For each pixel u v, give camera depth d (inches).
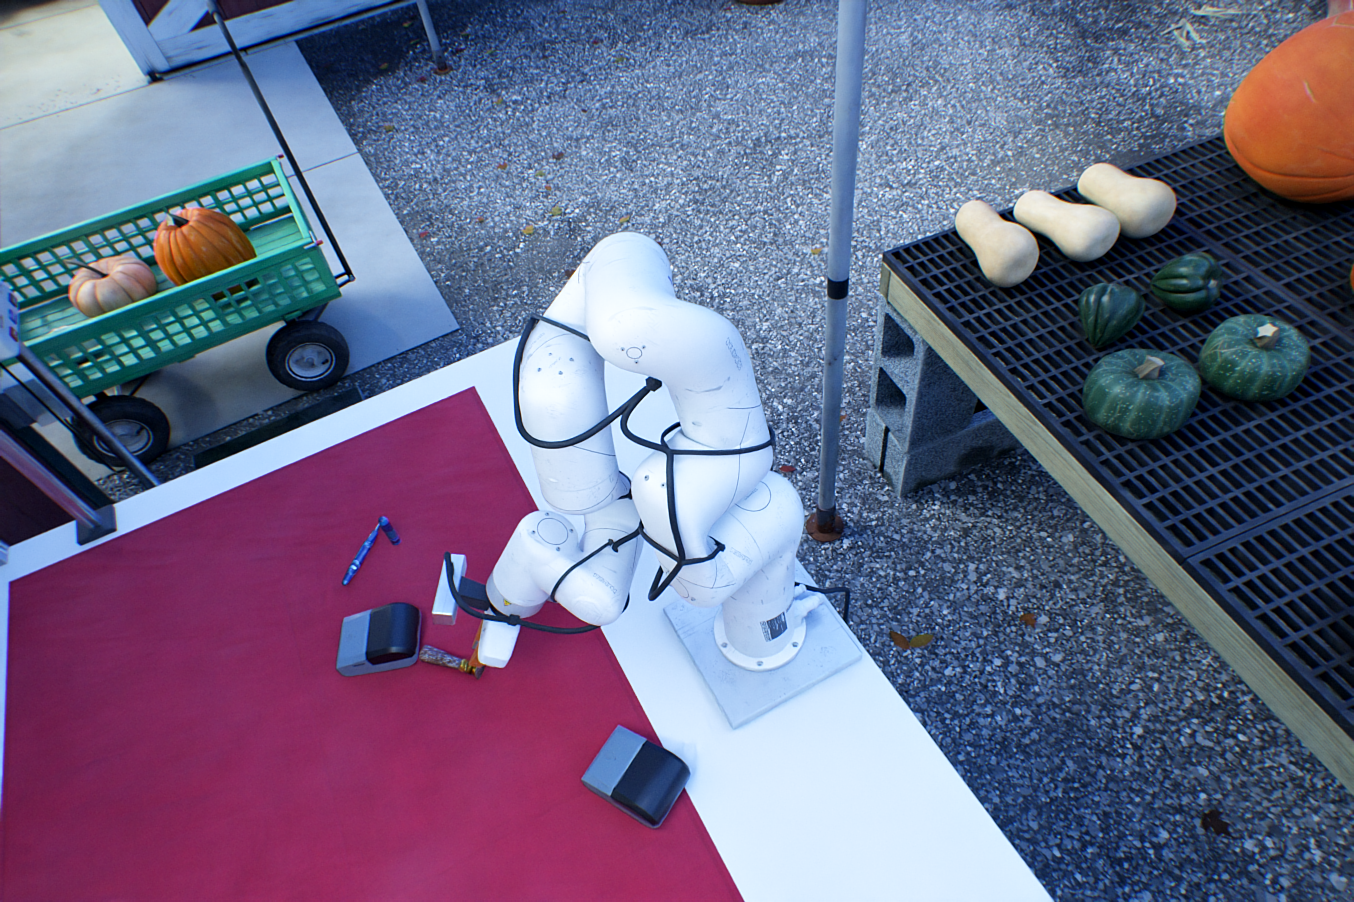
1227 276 68.37
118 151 160.12
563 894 38.83
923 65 149.77
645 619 47.47
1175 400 55.37
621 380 59.67
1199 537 53.99
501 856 40.17
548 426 31.19
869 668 44.27
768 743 42.32
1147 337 64.64
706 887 38.41
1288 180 68.61
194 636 49.80
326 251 131.90
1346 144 64.37
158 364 97.26
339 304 122.94
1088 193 73.98
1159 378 56.82
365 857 40.78
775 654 44.12
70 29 201.00
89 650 49.96
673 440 33.16
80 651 49.98
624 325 27.63
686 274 119.32
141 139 162.30
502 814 41.41
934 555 86.35
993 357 64.89
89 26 201.12
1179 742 72.46
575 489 33.20
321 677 47.21
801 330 109.44
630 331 27.68
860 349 106.34
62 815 43.74
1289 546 52.65
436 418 59.16
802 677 43.61
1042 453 62.69
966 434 87.05
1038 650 78.90
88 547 55.06
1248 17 147.76
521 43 172.12
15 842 43.13
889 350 82.37
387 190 141.61
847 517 90.56
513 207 134.53
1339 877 65.18
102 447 102.09
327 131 156.71
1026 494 90.06
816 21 164.54
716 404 31.11
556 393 30.56
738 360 30.42
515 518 52.87
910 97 143.36
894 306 75.90
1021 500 89.64
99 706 47.52
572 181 137.19
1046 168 126.56
